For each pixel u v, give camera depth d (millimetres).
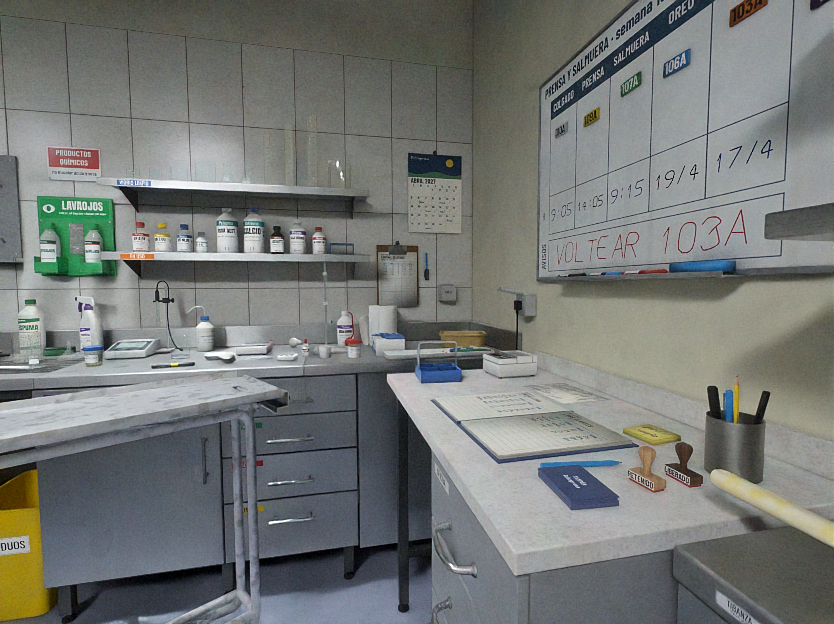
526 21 1692
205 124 2014
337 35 2122
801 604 391
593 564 524
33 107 1858
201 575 1737
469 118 2301
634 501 617
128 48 1925
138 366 1574
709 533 562
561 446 801
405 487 1510
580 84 1319
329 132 2143
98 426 843
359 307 2231
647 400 1069
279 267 2129
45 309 1915
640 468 686
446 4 2234
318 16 2097
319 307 2185
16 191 1851
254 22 2034
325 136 2139
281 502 1593
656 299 1055
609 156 1192
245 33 2028
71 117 1892
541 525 556
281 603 1581
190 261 2036
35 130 1865
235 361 1672
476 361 1732
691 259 932
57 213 1889
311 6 2087
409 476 1702
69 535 1441
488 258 2126
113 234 1944
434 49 2235
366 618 1509
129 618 1513
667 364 1025
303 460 1602
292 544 1612
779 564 447
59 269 1847
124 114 1937
